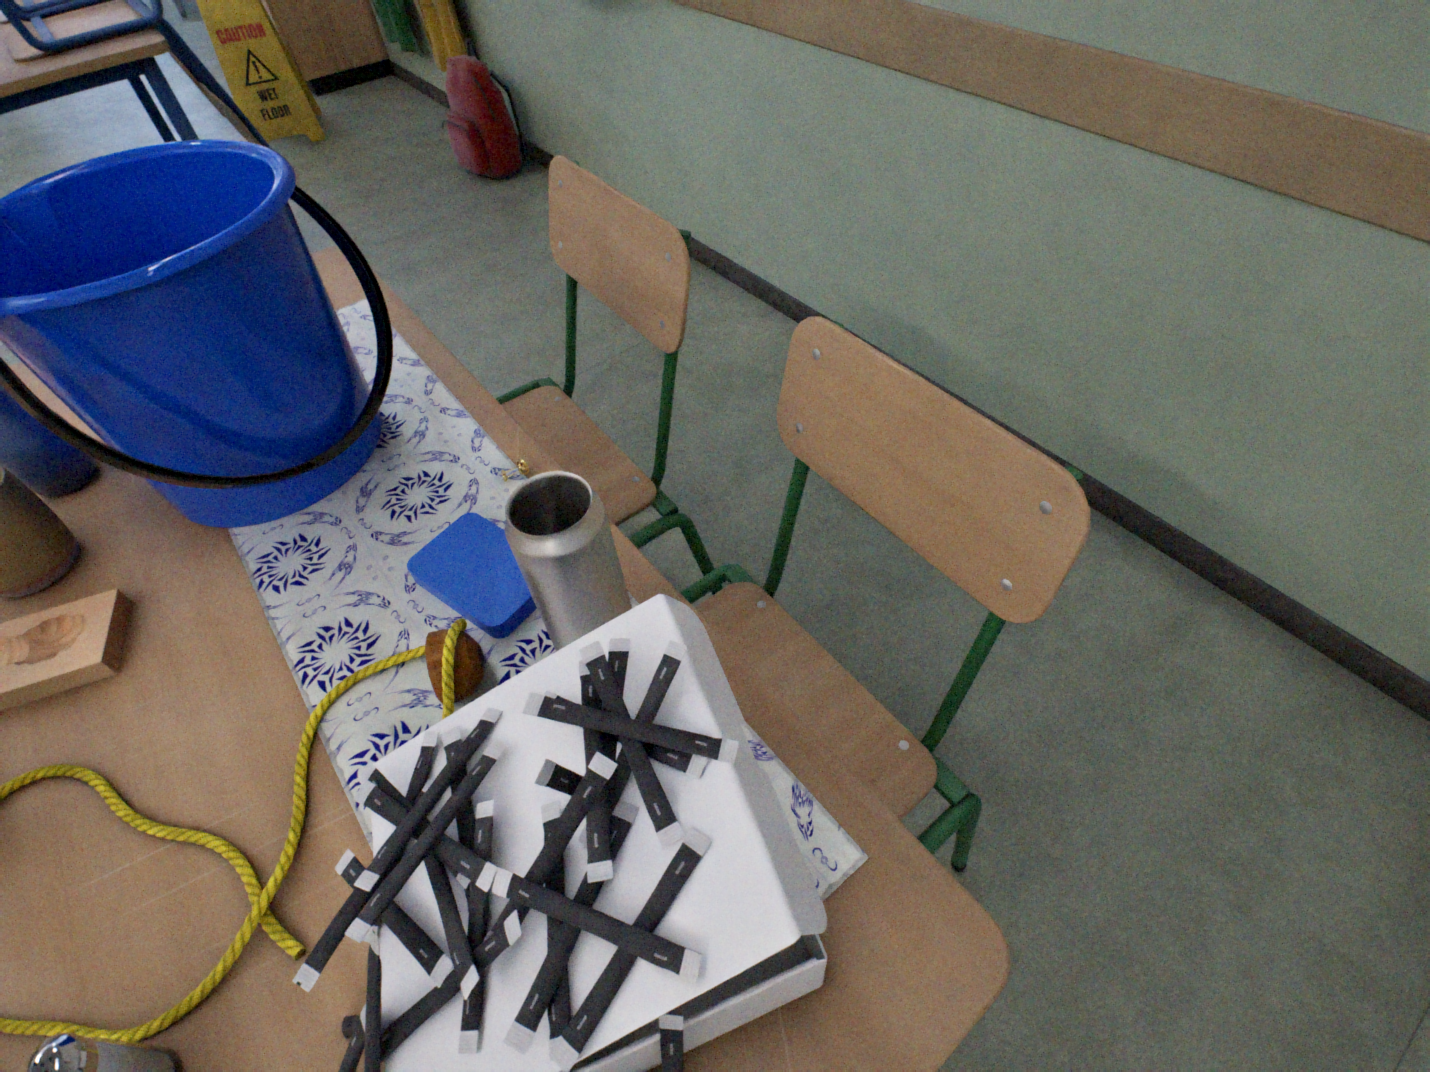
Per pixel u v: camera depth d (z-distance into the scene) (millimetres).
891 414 705
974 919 455
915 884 470
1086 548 1528
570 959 347
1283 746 1227
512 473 735
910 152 1515
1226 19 988
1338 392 1110
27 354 549
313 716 559
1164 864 1114
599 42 2193
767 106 1775
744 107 1840
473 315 2222
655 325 973
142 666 607
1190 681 1315
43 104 3800
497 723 436
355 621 627
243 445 642
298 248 636
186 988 447
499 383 1991
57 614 622
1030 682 1331
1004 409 1670
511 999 347
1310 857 1109
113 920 475
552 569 476
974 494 658
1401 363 1028
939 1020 421
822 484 1685
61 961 459
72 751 557
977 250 1508
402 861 373
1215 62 1023
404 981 373
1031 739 1259
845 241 1801
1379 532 1163
